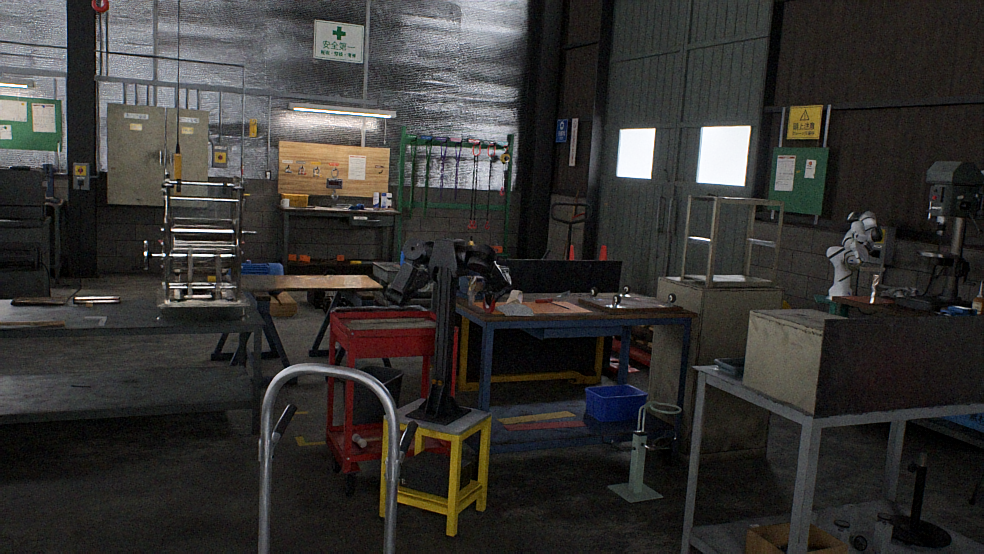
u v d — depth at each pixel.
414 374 5.876
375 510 3.586
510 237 11.407
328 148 10.173
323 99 10.089
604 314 4.038
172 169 9.365
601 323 4.049
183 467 3.928
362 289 5.629
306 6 9.870
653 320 4.170
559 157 11.118
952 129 5.670
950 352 2.693
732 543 3.023
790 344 2.618
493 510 3.662
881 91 6.234
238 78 9.689
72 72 8.678
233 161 9.808
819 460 4.593
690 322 4.260
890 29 6.167
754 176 7.383
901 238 6.042
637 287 9.529
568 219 10.685
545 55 10.795
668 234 8.916
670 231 8.831
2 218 7.311
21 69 8.788
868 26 6.337
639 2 9.527
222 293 4.724
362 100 10.280
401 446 2.240
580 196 10.571
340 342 3.837
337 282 5.797
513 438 4.027
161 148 9.286
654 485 4.073
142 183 9.263
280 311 7.612
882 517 2.988
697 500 3.919
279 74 9.866
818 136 6.695
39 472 3.765
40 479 3.689
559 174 11.134
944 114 5.752
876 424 5.357
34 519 3.303
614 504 3.811
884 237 5.971
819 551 2.739
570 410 4.551
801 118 6.871
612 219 10.065
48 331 3.984
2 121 8.798
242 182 9.826
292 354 6.231
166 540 3.198
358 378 2.159
